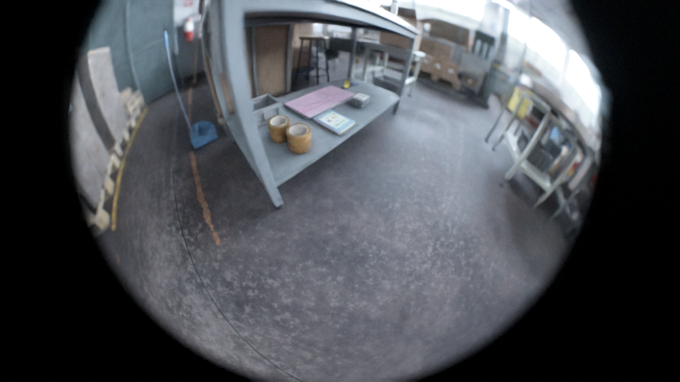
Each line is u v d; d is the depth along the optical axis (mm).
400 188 759
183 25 1337
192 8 1335
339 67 2777
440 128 1312
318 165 864
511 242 299
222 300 192
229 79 262
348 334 172
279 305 258
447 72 2439
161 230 293
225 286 253
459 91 2454
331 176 808
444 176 823
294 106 962
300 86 1828
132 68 781
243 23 611
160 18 879
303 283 356
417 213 627
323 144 721
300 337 147
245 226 509
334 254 472
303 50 1729
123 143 522
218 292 216
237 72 264
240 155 848
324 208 649
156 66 1245
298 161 621
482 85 2163
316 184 757
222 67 243
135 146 604
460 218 562
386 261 442
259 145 395
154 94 1392
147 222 263
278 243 481
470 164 908
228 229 472
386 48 1395
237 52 243
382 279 376
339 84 1408
